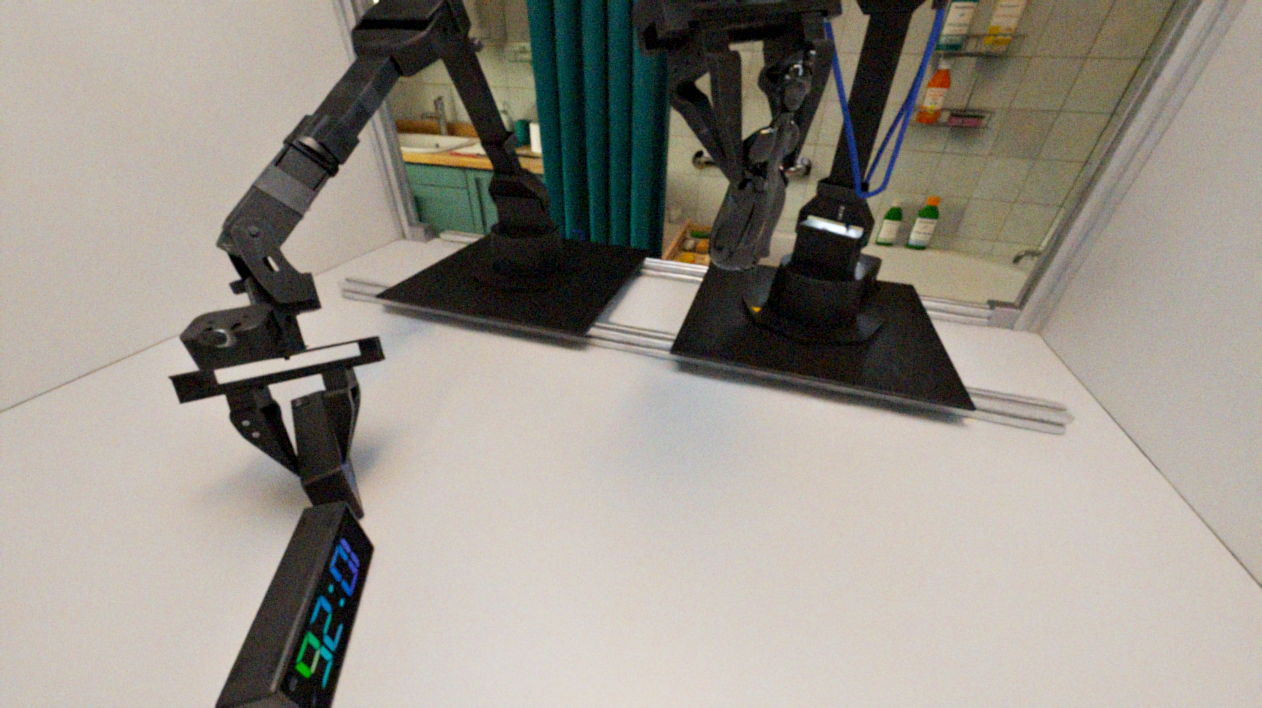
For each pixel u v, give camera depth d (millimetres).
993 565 405
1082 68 1449
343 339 699
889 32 510
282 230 387
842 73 1634
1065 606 375
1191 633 359
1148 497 474
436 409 566
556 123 1261
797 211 1928
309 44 804
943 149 1666
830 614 366
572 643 343
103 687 313
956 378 585
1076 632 358
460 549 407
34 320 557
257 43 728
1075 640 353
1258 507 407
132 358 644
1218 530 435
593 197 1309
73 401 564
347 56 876
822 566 400
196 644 337
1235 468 431
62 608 356
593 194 1304
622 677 325
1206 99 538
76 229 576
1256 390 427
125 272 628
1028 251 1533
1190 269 516
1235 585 394
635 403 585
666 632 351
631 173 1262
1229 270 473
